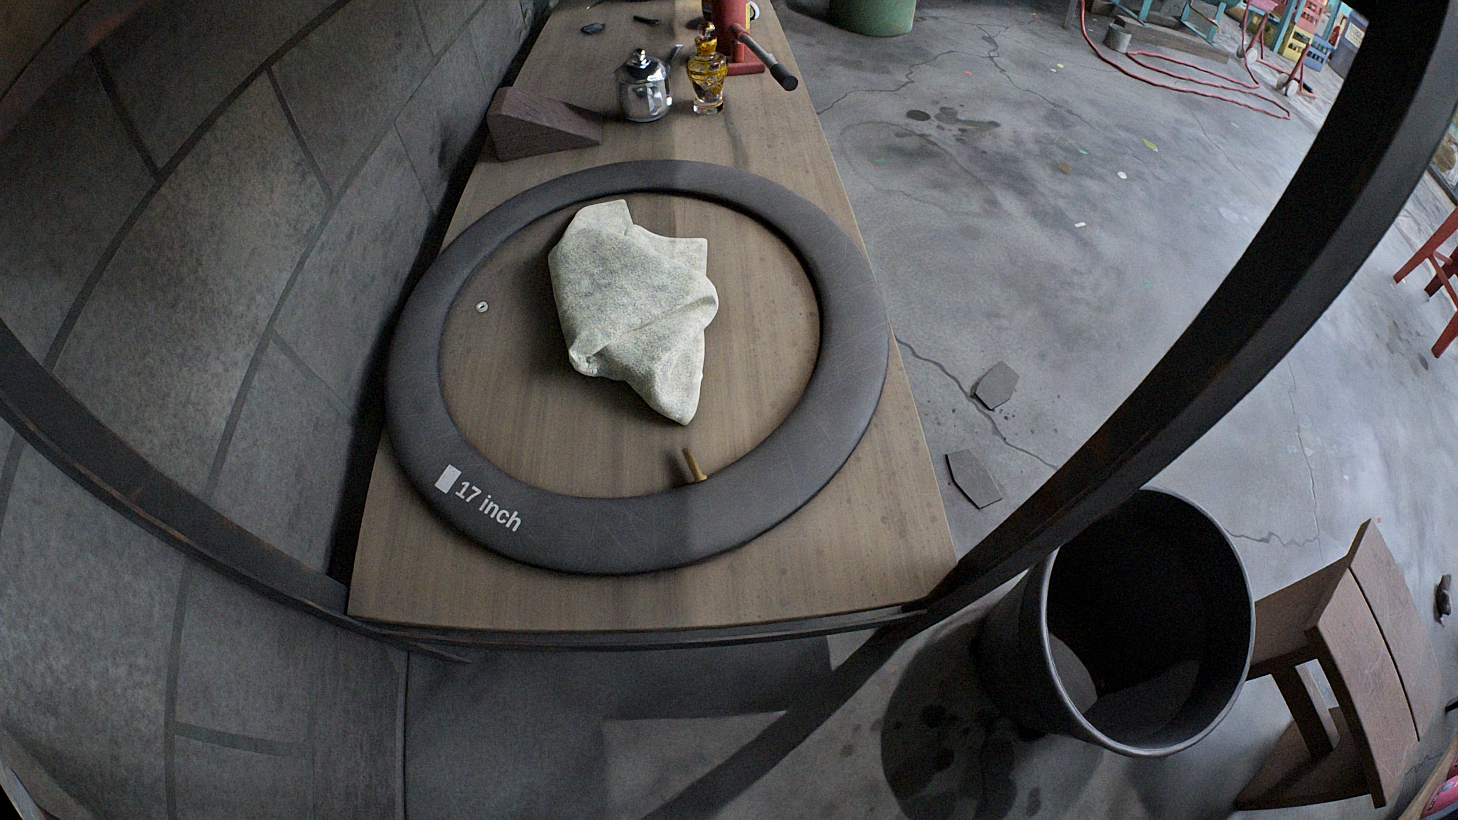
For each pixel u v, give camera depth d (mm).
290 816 258
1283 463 677
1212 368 141
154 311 257
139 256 240
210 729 221
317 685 372
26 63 52
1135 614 515
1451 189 1566
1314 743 314
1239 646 345
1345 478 639
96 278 199
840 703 537
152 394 251
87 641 139
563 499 450
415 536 435
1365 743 196
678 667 564
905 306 887
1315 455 677
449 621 391
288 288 430
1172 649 439
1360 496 611
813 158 767
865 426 495
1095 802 428
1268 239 138
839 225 677
